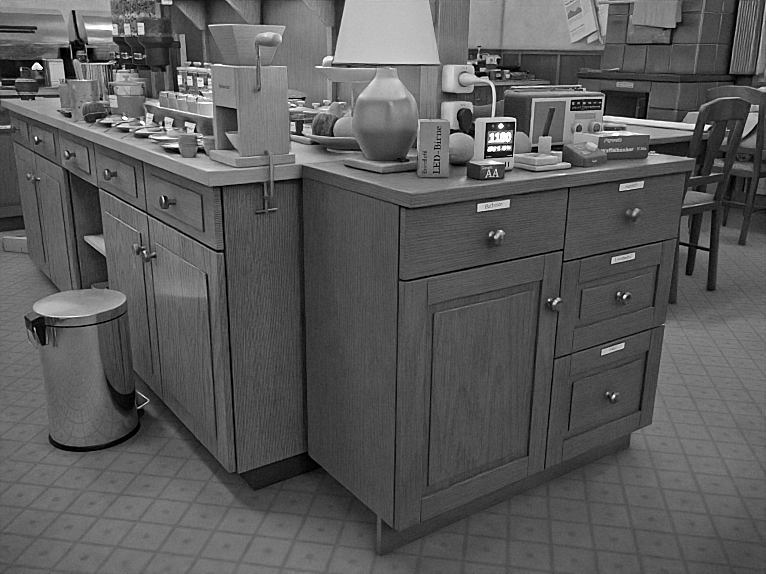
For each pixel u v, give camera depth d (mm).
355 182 1550
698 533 1829
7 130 4464
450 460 1691
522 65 7184
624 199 1807
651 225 1897
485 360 1673
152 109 2506
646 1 5318
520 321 1707
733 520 1882
